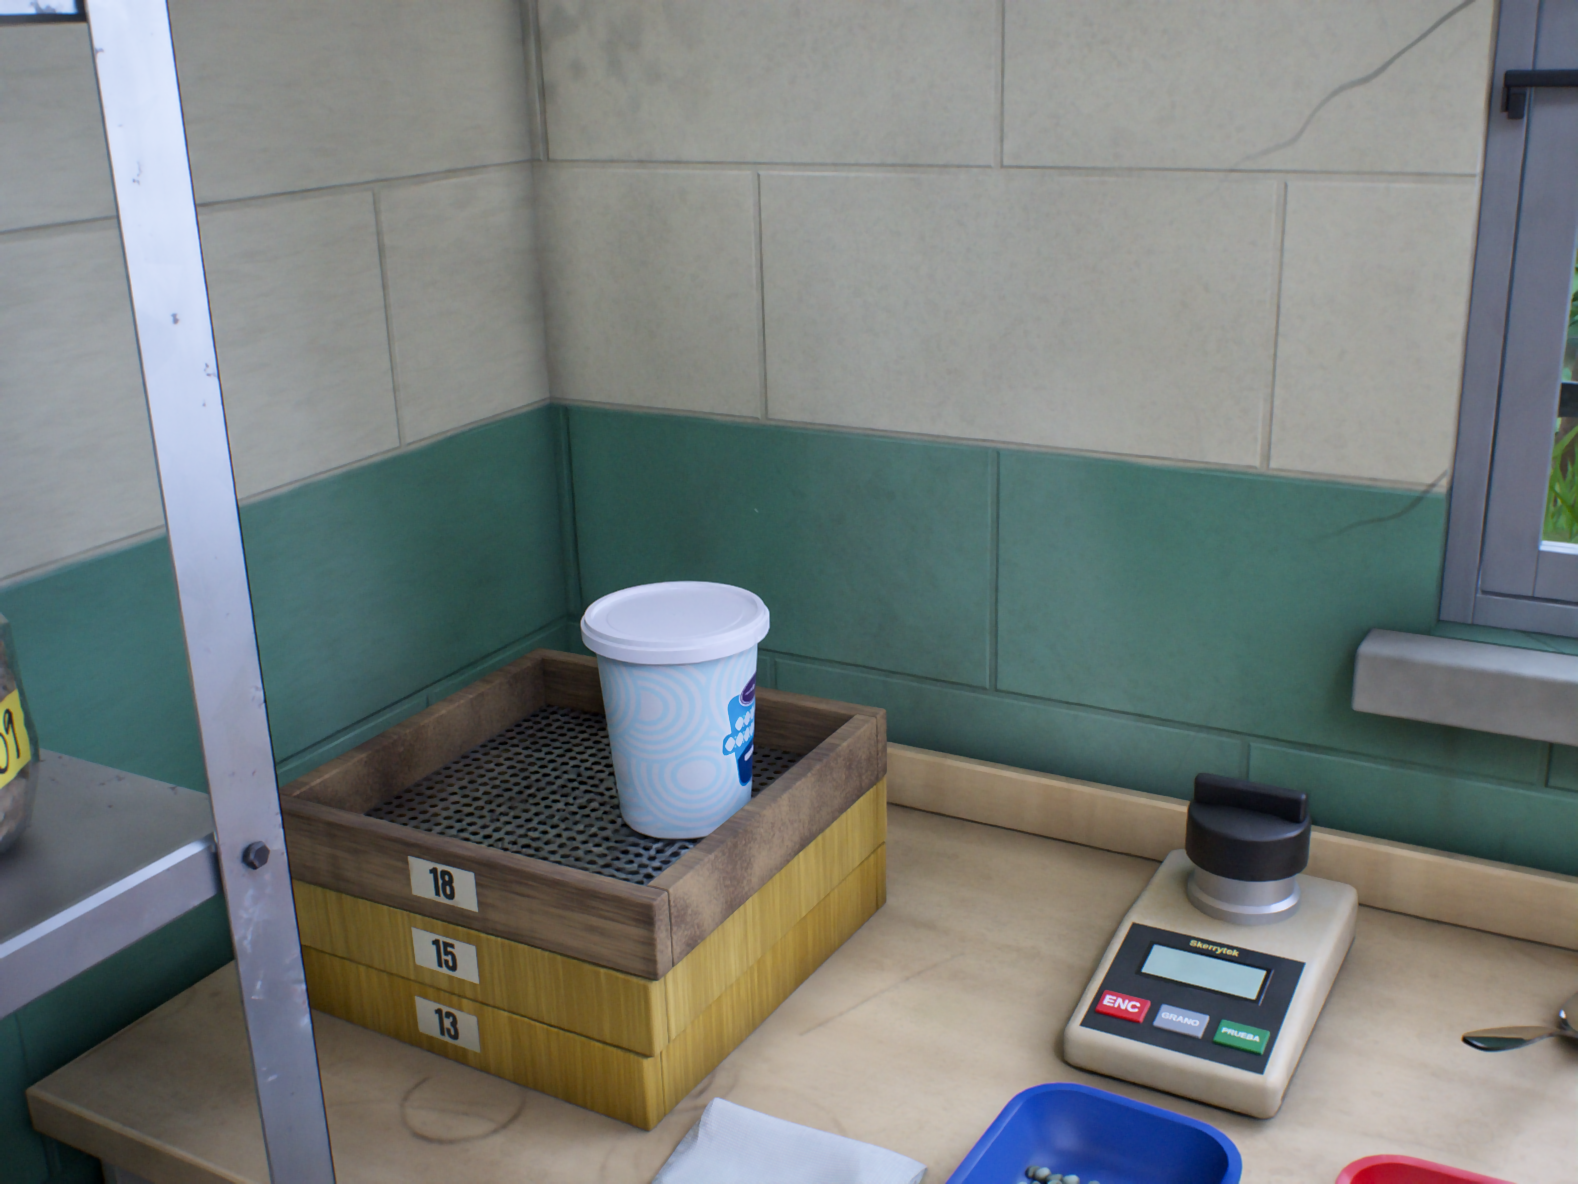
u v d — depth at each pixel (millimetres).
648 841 1062
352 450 1233
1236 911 1054
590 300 1381
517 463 1407
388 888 1007
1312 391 1111
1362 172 1054
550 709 1274
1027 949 1132
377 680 1291
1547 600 1112
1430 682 1080
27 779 673
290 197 1147
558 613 1487
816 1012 1068
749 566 1382
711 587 1102
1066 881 1220
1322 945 1030
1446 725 1134
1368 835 1185
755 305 1304
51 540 1016
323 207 1175
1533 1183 890
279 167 1134
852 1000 1080
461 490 1348
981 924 1165
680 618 1049
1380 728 1157
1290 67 1057
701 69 1265
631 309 1364
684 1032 973
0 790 638
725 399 1345
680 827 1057
